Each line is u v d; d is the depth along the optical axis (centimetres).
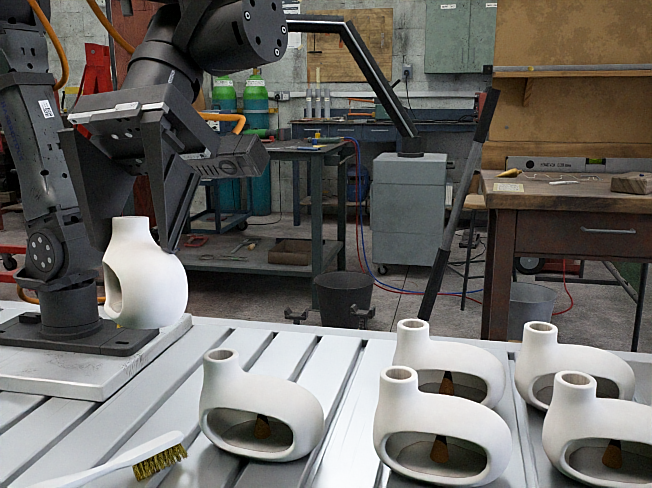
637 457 48.6
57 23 602.4
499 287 179.4
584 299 347.2
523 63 211.0
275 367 66.8
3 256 404.1
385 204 377.9
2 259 434.3
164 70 48.8
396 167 370.8
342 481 47.3
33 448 51.8
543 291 287.4
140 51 49.5
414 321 58.3
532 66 206.4
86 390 59.3
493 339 183.8
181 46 48.8
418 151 385.0
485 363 55.8
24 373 61.5
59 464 49.6
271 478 47.7
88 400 59.7
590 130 211.8
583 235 170.8
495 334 183.2
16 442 52.7
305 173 587.1
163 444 47.8
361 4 538.2
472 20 500.0
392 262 386.3
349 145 571.4
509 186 180.5
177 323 74.6
